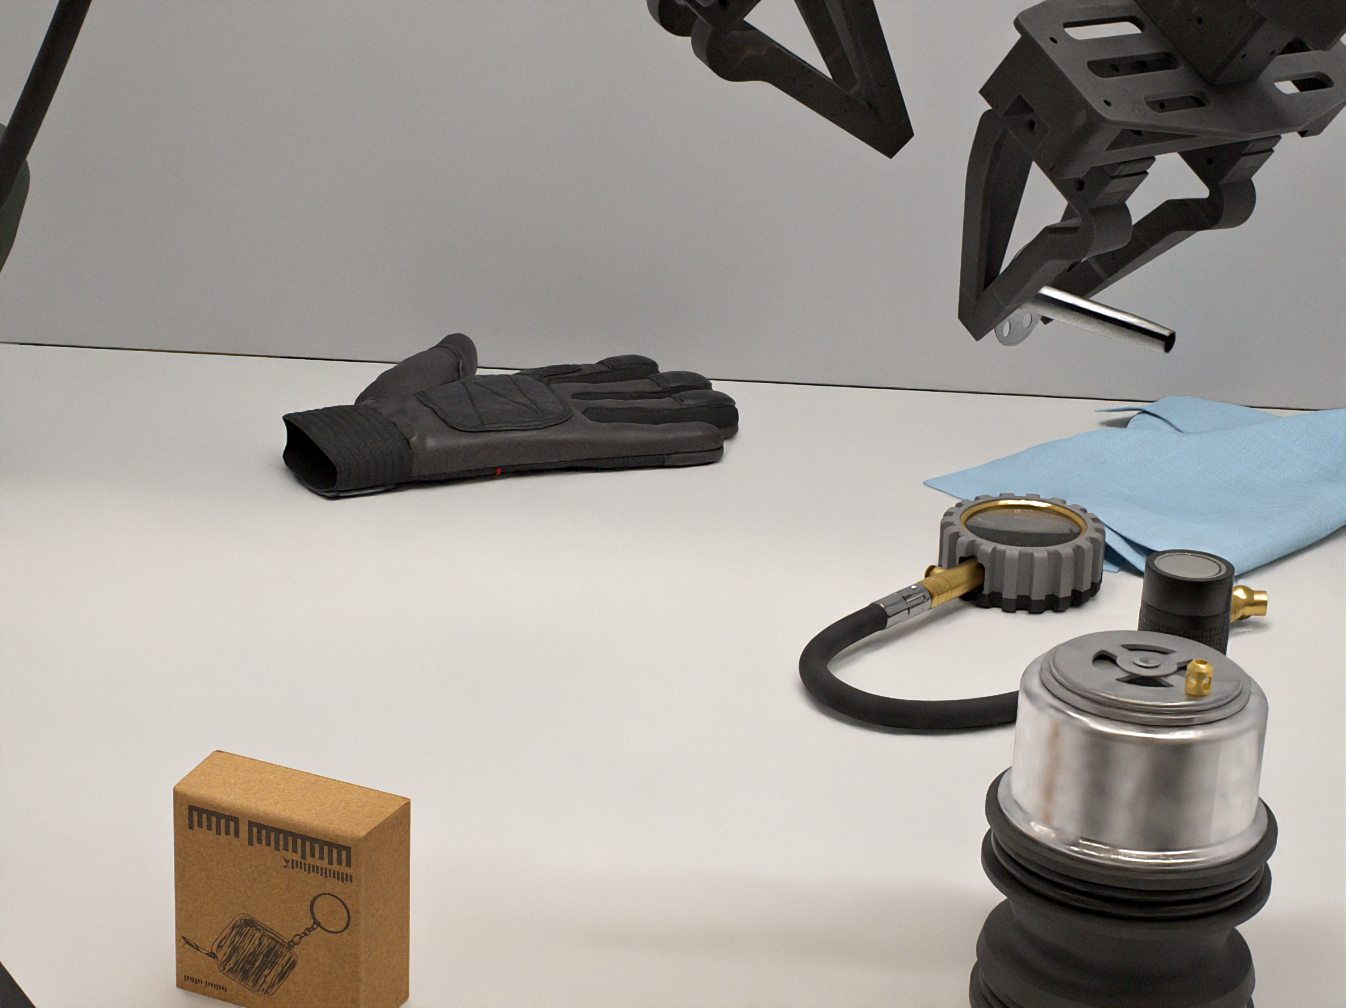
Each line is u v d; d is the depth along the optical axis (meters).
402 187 1.478
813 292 1.487
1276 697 1.137
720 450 1.376
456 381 1.383
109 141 1.477
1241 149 0.853
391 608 1.189
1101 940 0.853
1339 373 1.489
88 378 1.467
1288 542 1.279
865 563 1.260
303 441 1.358
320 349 1.511
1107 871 0.836
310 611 1.182
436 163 1.473
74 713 1.078
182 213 1.489
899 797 1.037
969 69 1.443
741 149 1.463
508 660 1.142
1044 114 0.779
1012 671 1.151
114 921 0.927
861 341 1.495
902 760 1.067
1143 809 0.834
